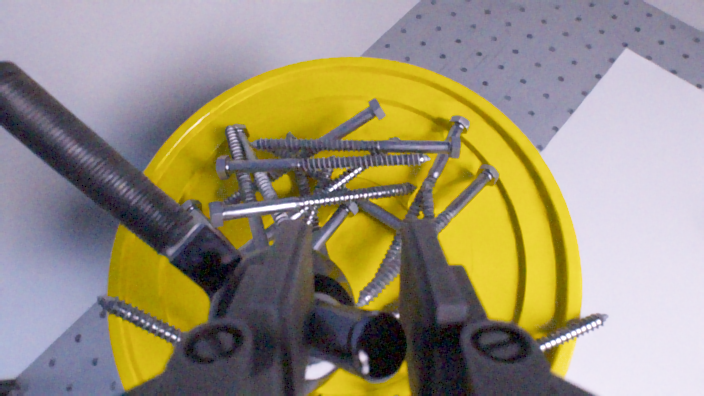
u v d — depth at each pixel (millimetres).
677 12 796
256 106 334
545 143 720
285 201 251
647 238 647
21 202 445
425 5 854
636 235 650
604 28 806
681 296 612
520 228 283
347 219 299
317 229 285
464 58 798
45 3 344
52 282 558
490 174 284
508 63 788
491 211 295
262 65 610
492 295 273
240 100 336
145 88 477
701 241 640
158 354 266
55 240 516
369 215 299
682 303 608
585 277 631
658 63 769
